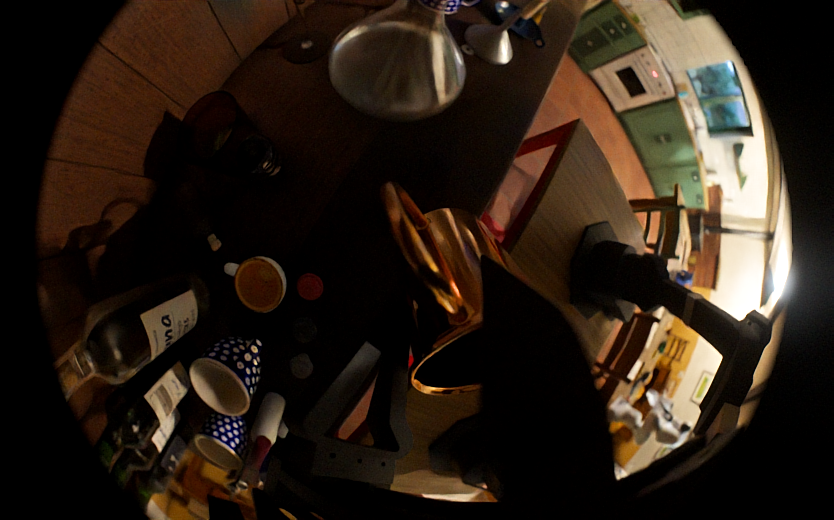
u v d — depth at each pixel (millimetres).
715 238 1522
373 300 313
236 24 147
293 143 266
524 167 1387
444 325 99
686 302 158
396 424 82
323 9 239
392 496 51
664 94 925
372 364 88
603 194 398
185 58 117
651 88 1019
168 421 150
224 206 249
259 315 275
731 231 995
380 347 95
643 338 723
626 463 1283
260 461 160
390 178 303
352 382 78
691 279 842
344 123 280
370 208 301
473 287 105
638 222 1193
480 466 289
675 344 1761
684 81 755
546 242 360
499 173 343
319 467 50
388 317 107
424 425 340
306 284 254
